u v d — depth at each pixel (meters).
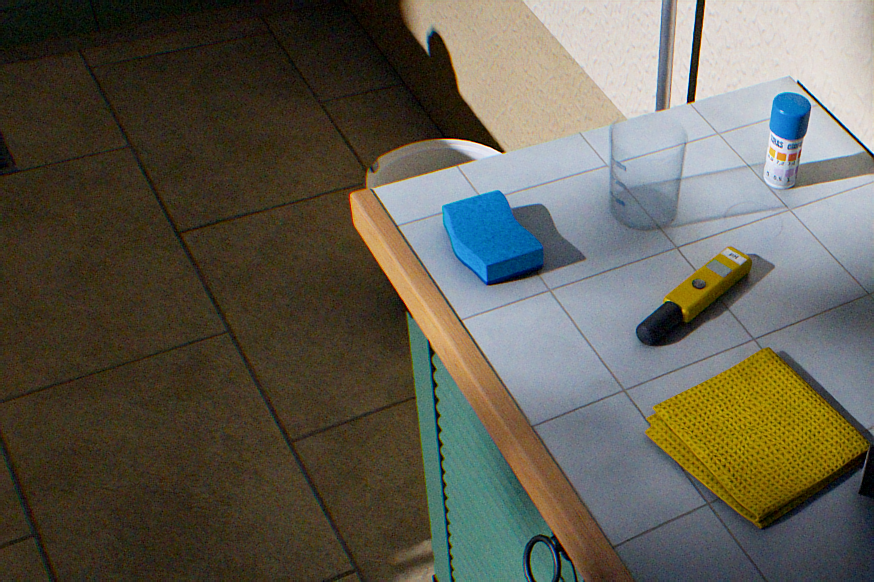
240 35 2.876
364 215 1.258
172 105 2.673
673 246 1.305
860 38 1.431
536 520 1.274
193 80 2.740
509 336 1.181
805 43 1.523
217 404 2.168
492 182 1.325
